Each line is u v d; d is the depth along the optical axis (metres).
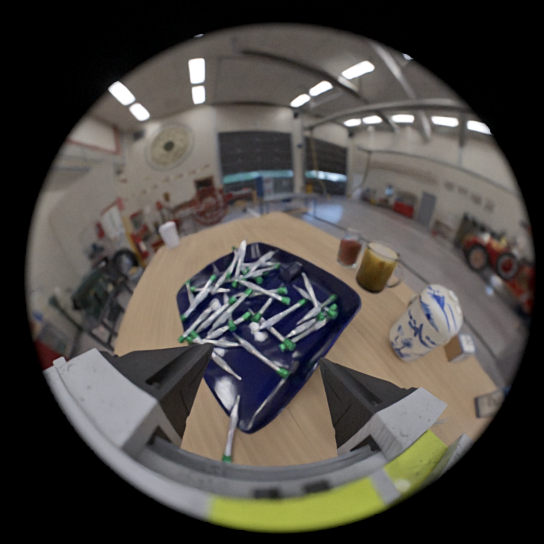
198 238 0.573
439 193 2.892
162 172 3.534
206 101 1.865
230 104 2.582
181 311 0.240
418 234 3.172
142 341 0.172
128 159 1.882
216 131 3.489
